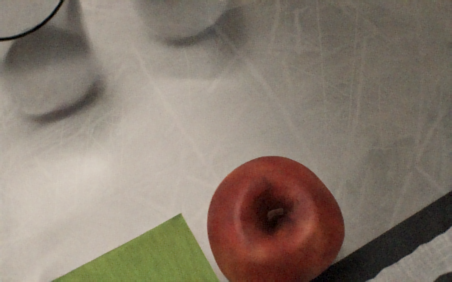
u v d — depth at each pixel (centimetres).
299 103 62.4
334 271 59.7
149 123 62.1
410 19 63.7
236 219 54.6
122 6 64.0
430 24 63.6
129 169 61.4
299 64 63.0
